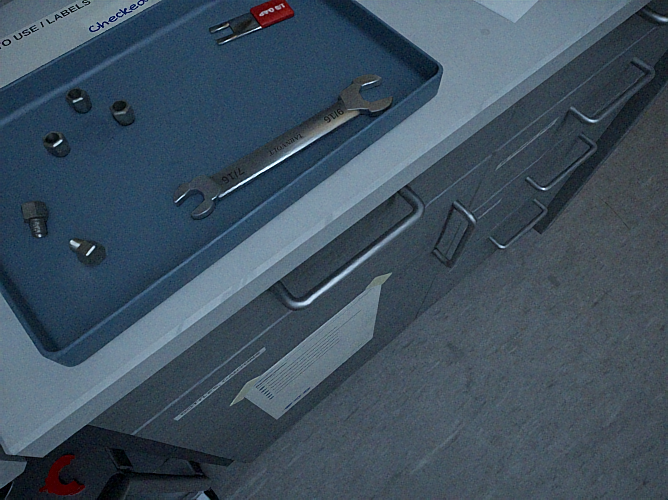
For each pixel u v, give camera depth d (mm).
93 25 347
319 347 635
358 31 340
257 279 273
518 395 1113
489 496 1027
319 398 963
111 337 246
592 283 1228
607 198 1333
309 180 276
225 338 392
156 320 256
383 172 295
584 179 1057
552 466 1051
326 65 328
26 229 276
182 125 307
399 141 305
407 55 318
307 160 295
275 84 321
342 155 283
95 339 237
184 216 279
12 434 233
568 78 511
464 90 322
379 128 292
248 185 288
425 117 313
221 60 330
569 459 1056
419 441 1073
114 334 246
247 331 414
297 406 858
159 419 425
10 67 332
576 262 1253
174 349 266
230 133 304
